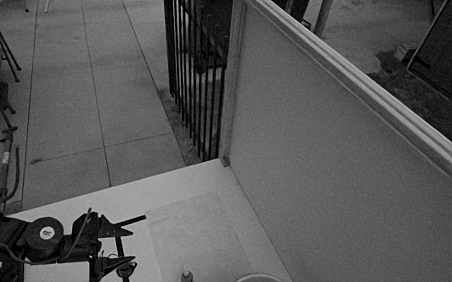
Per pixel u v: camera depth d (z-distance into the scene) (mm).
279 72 782
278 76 791
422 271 511
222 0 2852
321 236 776
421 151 432
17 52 3527
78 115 2827
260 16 749
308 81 679
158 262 1016
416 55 3596
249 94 979
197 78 3365
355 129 579
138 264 1008
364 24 4642
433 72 3454
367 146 561
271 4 735
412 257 524
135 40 3885
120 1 4724
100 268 608
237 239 1090
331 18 4730
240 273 1006
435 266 485
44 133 2640
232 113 1150
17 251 571
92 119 2800
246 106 1022
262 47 833
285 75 760
